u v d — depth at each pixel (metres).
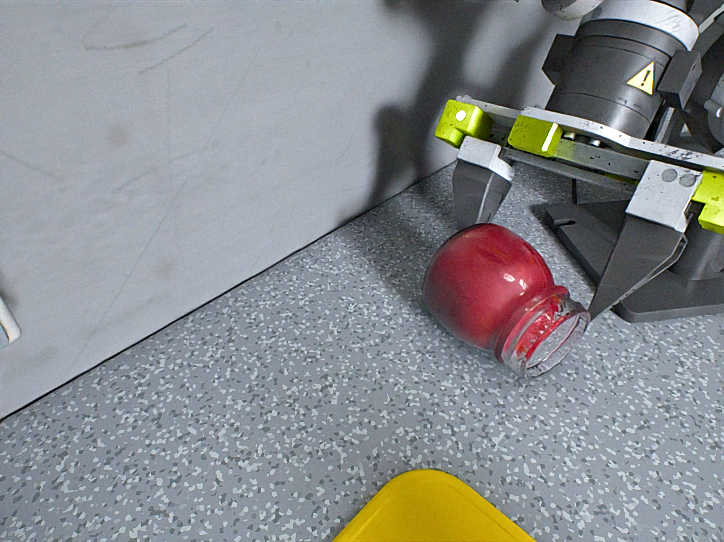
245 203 0.333
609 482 0.249
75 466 0.253
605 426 0.272
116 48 0.235
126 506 0.238
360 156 0.398
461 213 0.323
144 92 0.253
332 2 0.312
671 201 0.242
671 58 0.253
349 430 0.269
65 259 0.262
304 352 0.310
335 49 0.330
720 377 0.299
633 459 0.258
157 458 0.256
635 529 0.232
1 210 0.231
